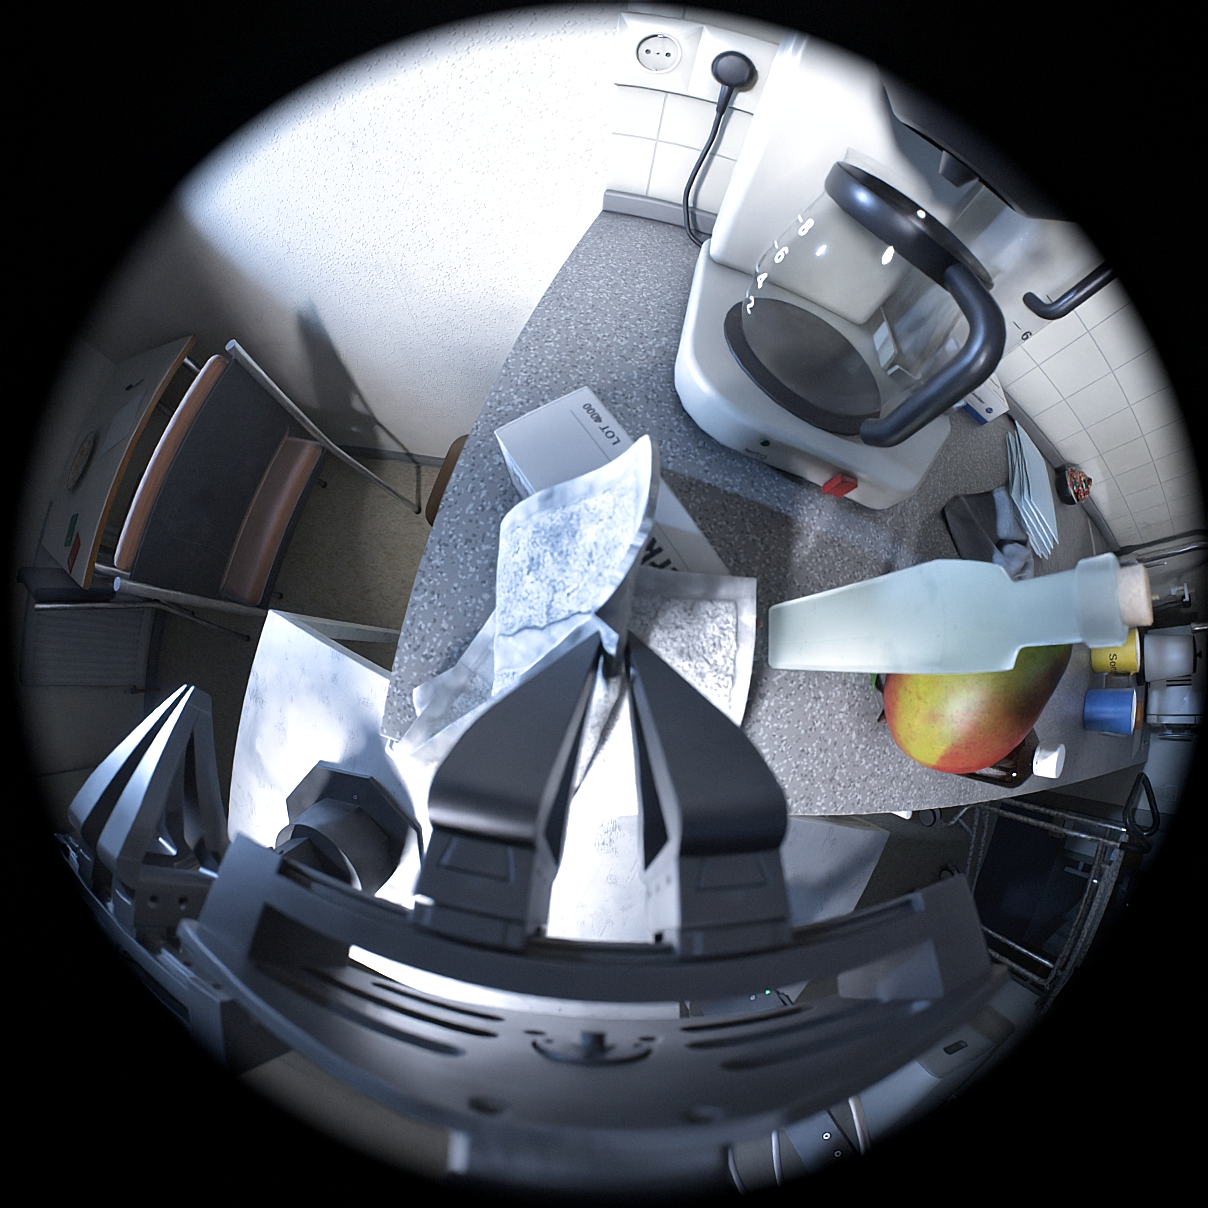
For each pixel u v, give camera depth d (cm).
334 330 49.2
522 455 15.3
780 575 21.8
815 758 20.3
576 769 9.1
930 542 24.0
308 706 33.7
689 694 8.1
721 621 14.5
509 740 6.1
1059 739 24.2
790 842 37.2
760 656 20.9
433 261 36.1
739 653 14.7
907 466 19.7
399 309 45.7
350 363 60.4
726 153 17.4
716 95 10.9
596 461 15.6
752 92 9.7
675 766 5.8
